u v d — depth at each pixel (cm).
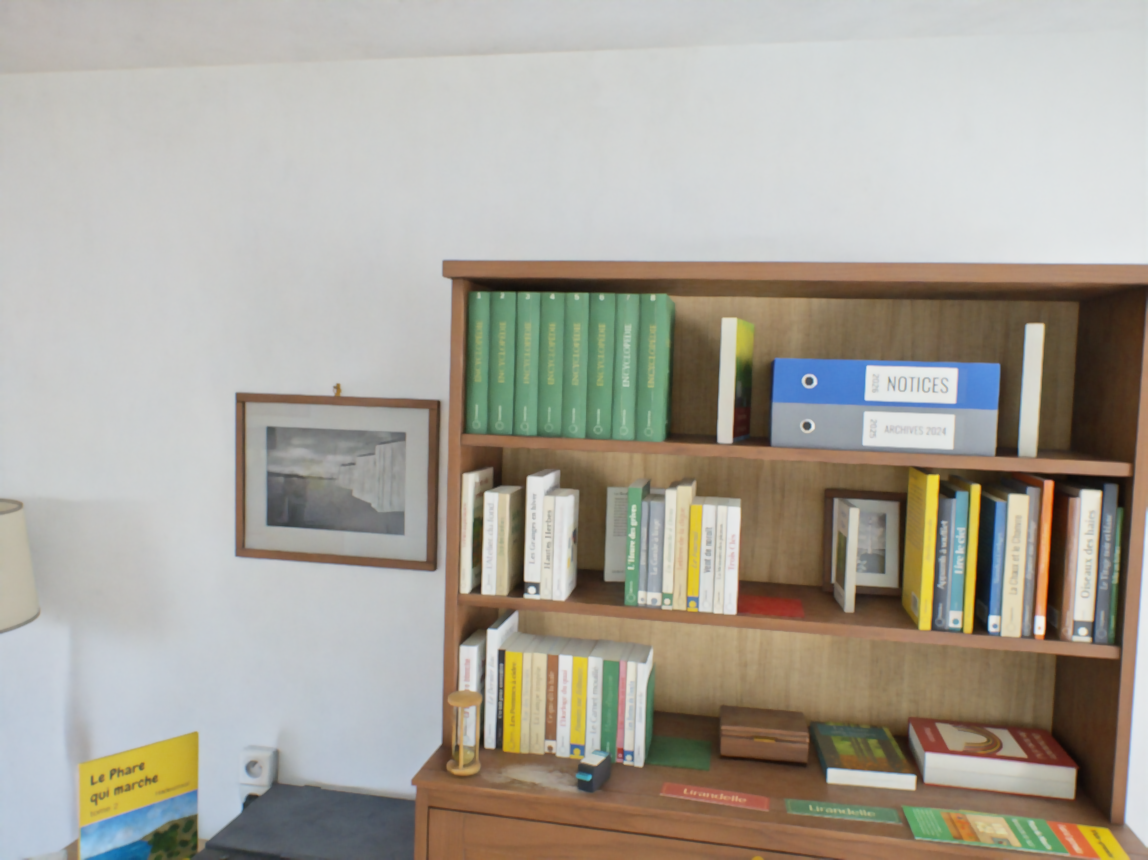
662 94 169.8
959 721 163.3
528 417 150.2
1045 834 129.6
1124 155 155.2
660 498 151.4
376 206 182.0
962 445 136.4
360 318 184.0
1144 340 129.5
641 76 170.3
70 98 194.1
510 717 152.8
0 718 206.3
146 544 196.5
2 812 207.6
